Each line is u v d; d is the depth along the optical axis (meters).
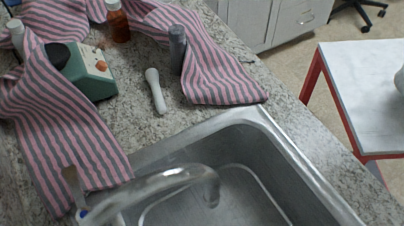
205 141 0.718
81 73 0.683
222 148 0.776
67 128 0.710
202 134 0.704
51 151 0.678
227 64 0.815
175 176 0.335
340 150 0.681
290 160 0.665
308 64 2.128
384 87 0.896
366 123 0.824
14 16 0.959
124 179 0.631
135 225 0.727
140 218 0.757
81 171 0.649
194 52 0.810
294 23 2.007
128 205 0.319
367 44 1.002
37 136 0.700
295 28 2.050
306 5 1.940
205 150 0.743
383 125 0.820
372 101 0.867
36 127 0.712
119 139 0.700
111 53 0.862
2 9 0.980
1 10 0.977
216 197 0.431
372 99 0.871
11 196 0.567
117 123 0.725
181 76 0.757
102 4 0.923
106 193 0.618
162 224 0.751
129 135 0.706
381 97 0.875
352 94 0.882
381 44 1.002
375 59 0.962
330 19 2.340
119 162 0.656
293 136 0.703
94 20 0.917
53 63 0.660
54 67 0.658
